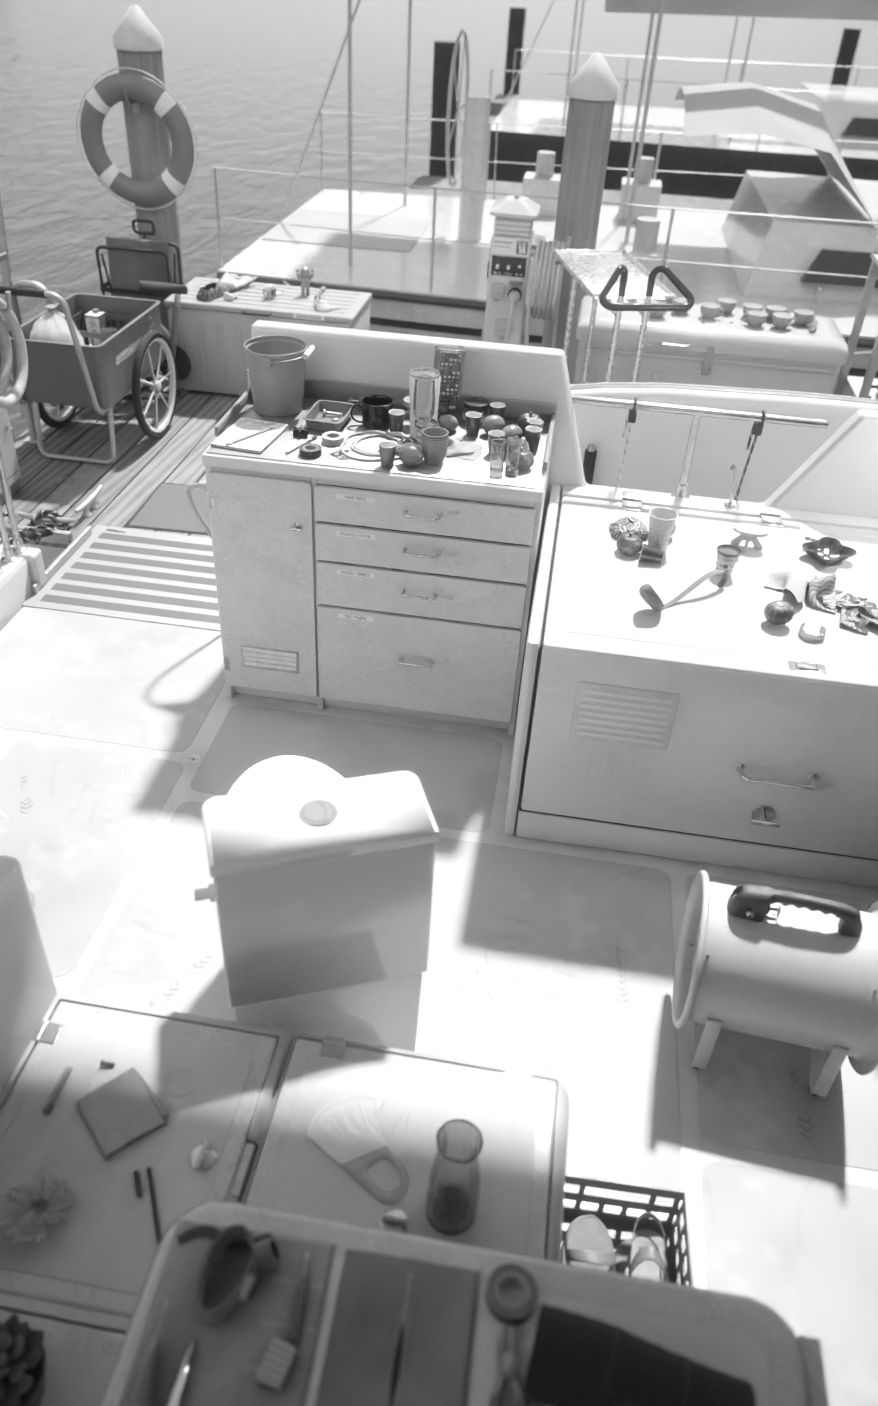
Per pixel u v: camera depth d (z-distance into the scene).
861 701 2.425
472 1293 1.215
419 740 3.201
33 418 4.840
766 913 2.158
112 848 2.767
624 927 2.625
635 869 2.793
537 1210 1.575
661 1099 2.236
